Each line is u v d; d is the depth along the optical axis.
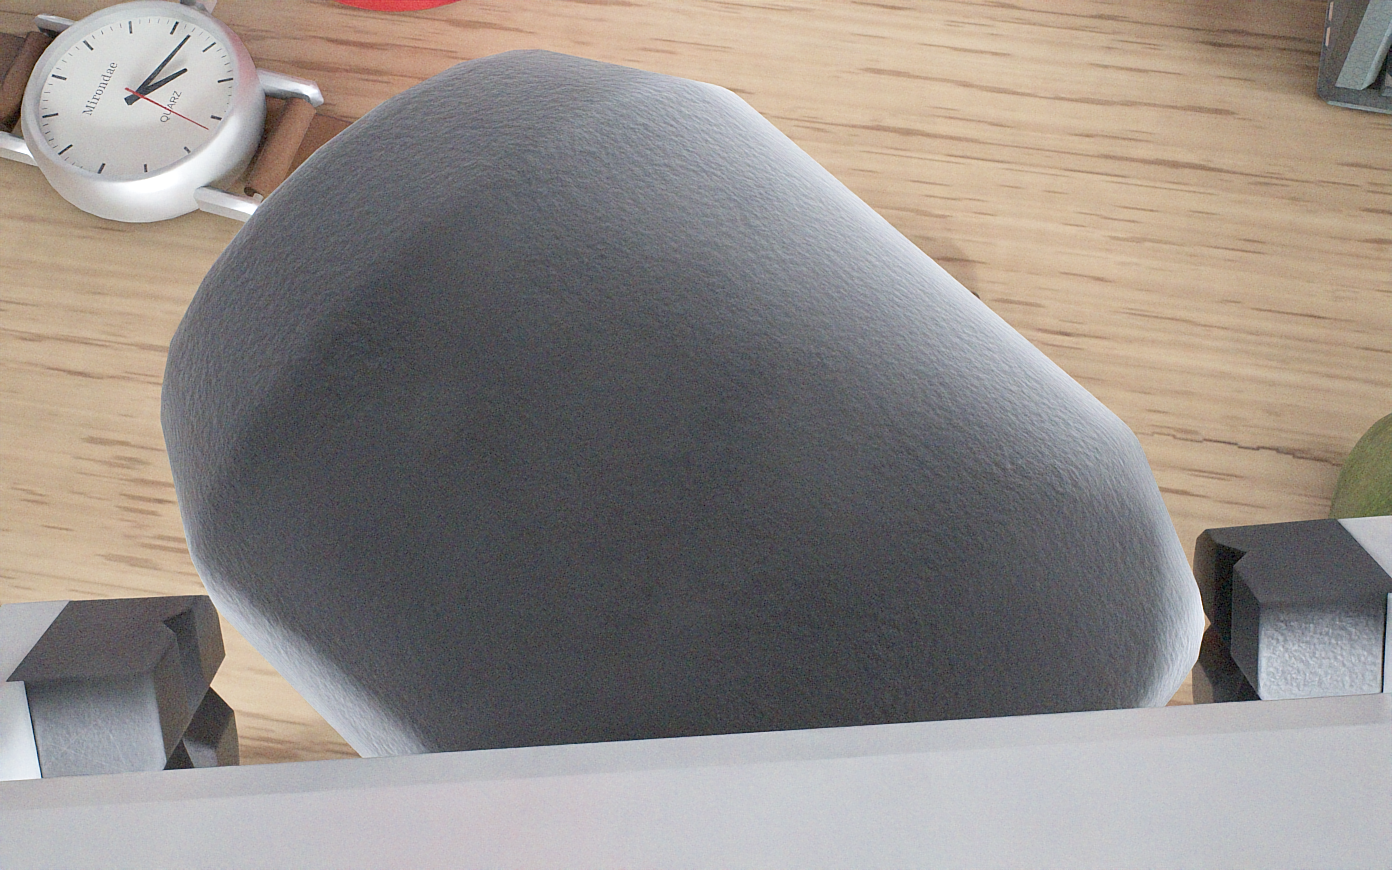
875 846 0.081
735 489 0.119
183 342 0.134
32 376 0.306
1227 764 0.086
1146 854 0.080
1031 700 0.119
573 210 0.127
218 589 0.133
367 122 0.134
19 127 0.325
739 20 0.328
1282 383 0.296
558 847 0.083
